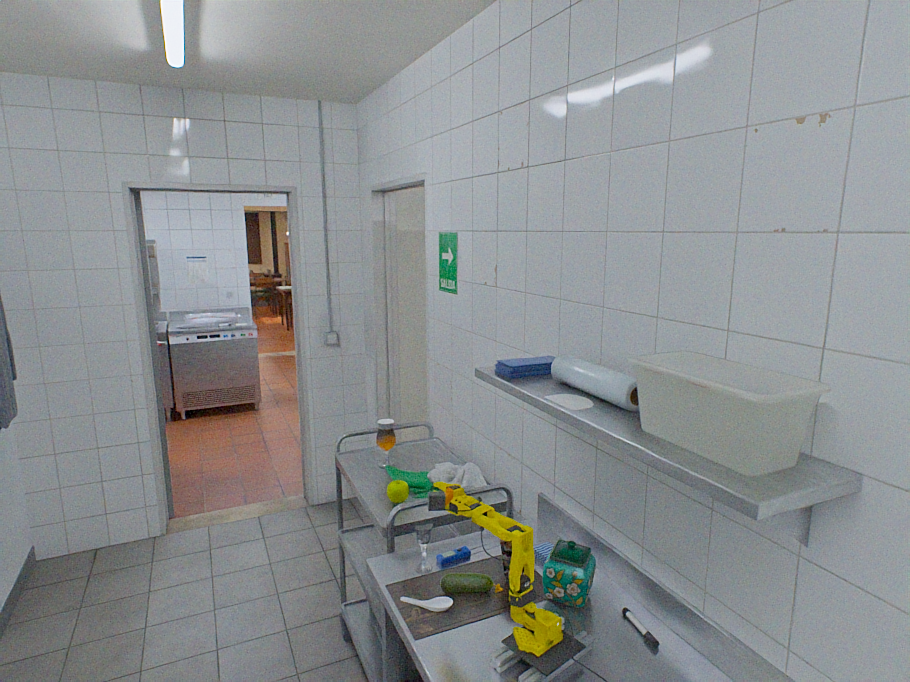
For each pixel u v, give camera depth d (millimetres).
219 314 6188
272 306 13997
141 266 3390
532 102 1822
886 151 927
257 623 2770
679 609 1397
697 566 1360
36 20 2167
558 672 1281
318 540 3497
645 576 1497
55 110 2988
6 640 2679
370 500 2076
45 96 2962
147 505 3503
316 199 3594
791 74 1057
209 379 5698
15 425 3156
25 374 3133
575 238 1678
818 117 1019
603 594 1559
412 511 1994
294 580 3103
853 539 1026
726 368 1109
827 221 1019
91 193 3112
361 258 3776
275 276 14308
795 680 1154
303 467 3996
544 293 1850
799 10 1035
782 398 926
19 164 2966
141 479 3464
